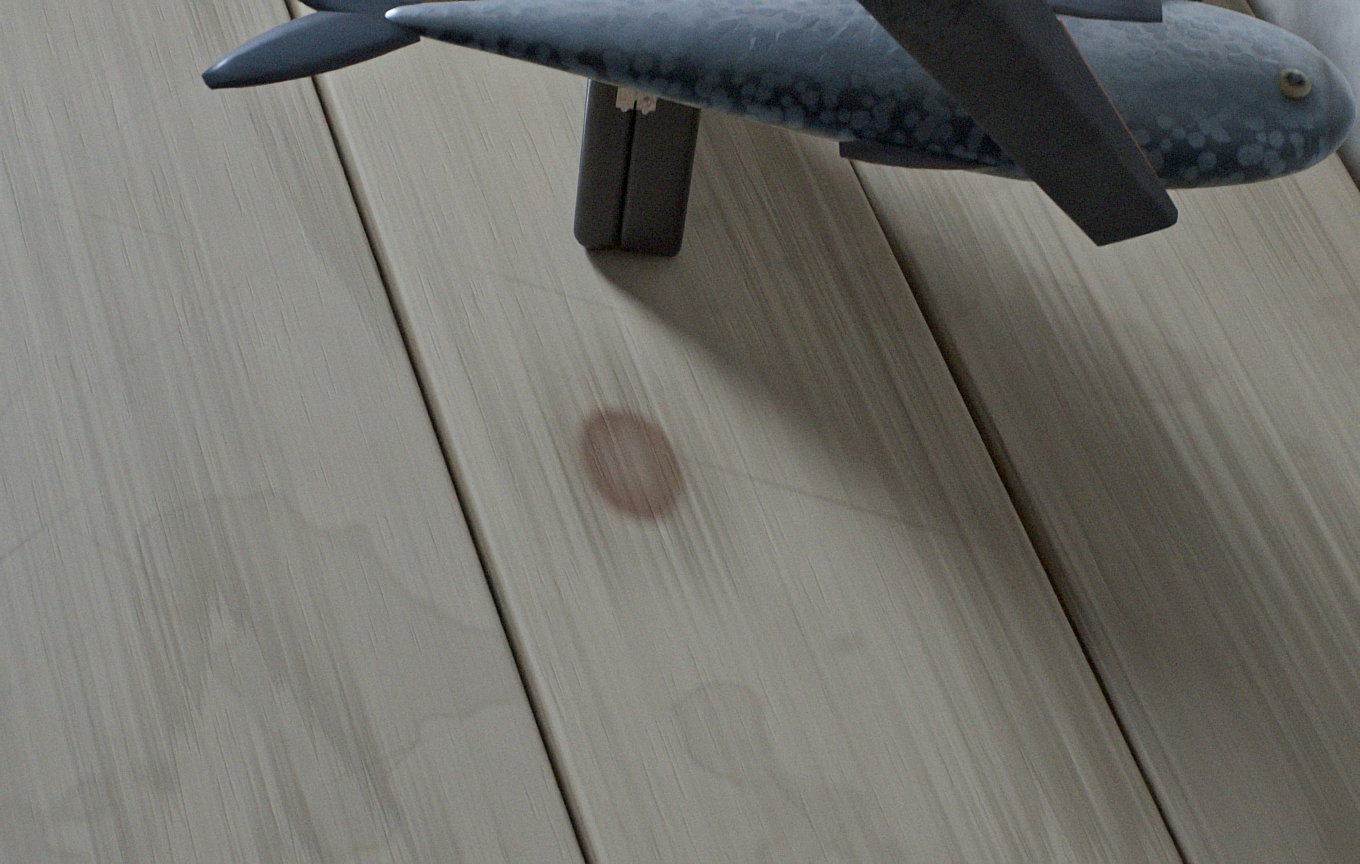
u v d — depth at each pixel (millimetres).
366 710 747
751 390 817
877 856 734
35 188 838
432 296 827
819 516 794
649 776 742
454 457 797
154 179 844
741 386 817
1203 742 762
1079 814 746
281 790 731
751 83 647
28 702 740
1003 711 763
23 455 784
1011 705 764
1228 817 750
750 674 762
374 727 744
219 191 843
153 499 779
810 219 856
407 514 783
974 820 743
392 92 870
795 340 829
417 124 864
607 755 744
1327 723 769
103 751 733
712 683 760
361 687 751
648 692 756
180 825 723
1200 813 749
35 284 818
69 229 830
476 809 733
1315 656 781
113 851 717
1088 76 625
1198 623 784
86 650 750
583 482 794
